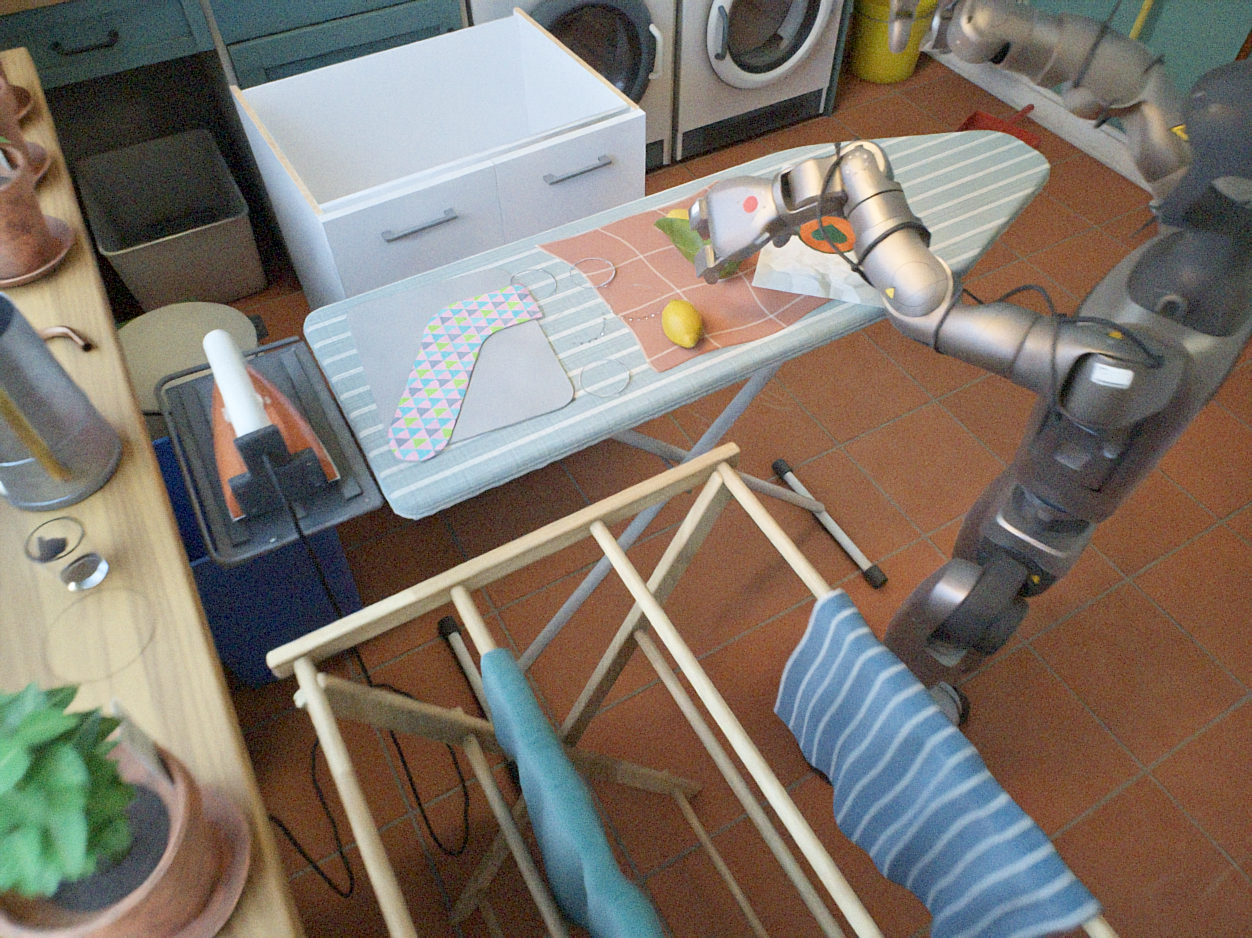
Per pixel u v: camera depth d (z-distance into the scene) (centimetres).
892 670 78.7
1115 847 158.8
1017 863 70.1
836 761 96.6
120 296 252.9
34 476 84.4
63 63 186.4
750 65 278.2
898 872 91.8
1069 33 86.6
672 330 109.4
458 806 163.4
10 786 45.4
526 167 153.1
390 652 183.0
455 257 157.7
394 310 116.0
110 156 252.6
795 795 164.6
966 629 110.8
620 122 157.6
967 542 136.4
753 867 156.7
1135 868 156.6
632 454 216.1
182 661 77.8
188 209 272.2
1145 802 163.7
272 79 209.5
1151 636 185.1
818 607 84.5
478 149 200.2
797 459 215.0
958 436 219.6
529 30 182.6
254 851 67.9
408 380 107.7
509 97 195.8
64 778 47.4
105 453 89.3
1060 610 188.9
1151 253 84.9
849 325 115.8
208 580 146.9
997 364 81.7
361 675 180.0
